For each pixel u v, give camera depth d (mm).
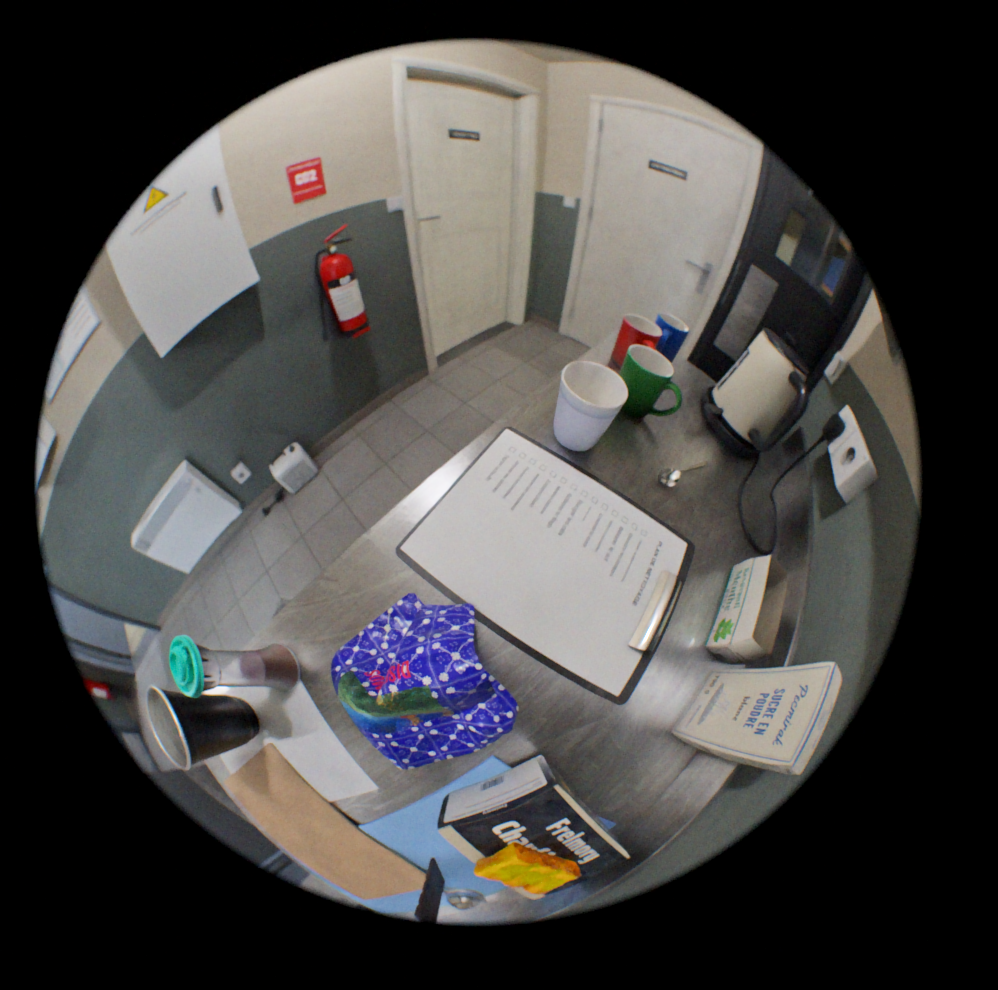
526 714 207
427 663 174
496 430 378
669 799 99
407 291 1210
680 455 358
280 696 197
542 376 1765
